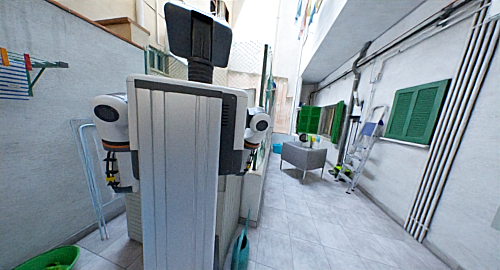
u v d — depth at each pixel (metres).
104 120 0.301
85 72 0.977
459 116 1.136
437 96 1.304
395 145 1.712
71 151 0.955
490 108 0.990
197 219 0.229
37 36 0.770
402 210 1.530
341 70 3.471
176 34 0.320
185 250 0.232
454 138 1.166
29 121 0.777
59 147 0.898
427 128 1.356
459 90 1.171
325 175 2.743
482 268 0.941
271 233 1.264
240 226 1.312
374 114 2.137
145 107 0.176
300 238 1.239
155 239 0.214
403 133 1.600
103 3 1.647
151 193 0.198
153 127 0.186
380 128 1.934
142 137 0.181
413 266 1.078
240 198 1.314
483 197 0.974
